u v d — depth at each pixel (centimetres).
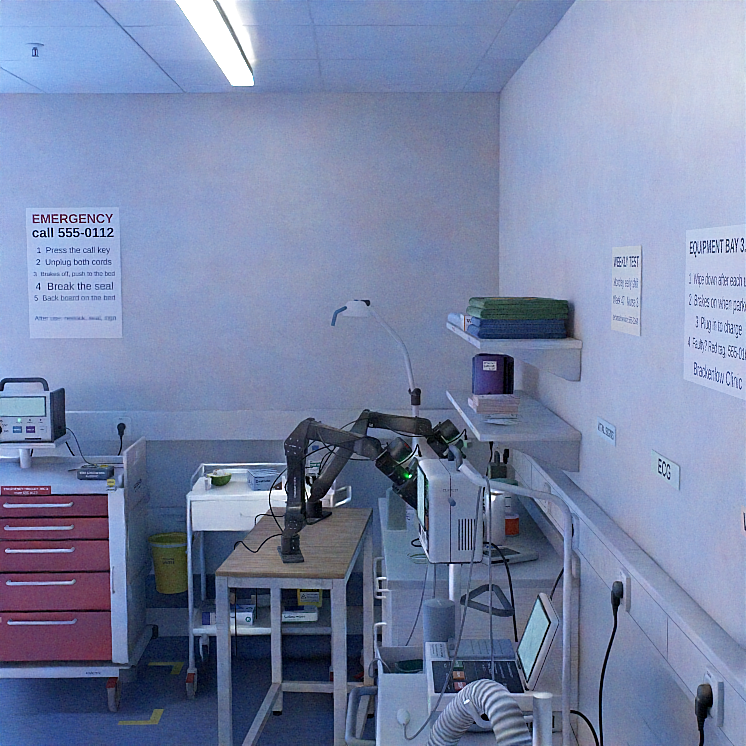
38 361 529.4
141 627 511.2
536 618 249.9
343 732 369.4
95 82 487.8
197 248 525.8
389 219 526.0
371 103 521.2
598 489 316.6
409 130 522.5
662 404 250.3
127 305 527.7
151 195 523.4
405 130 522.5
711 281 214.3
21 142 520.3
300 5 345.9
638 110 269.4
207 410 530.0
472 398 406.0
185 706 482.1
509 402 384.4
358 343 530.9
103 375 530.4
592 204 321.8
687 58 229.8
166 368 530.6
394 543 385.9
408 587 341.3
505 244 505.8
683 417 234.4
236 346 530.2
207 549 538.6
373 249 527.1
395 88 509.2
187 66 450.6
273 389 532.2
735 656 194.4
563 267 366.8
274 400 532.7
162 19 364.5
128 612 482.2
